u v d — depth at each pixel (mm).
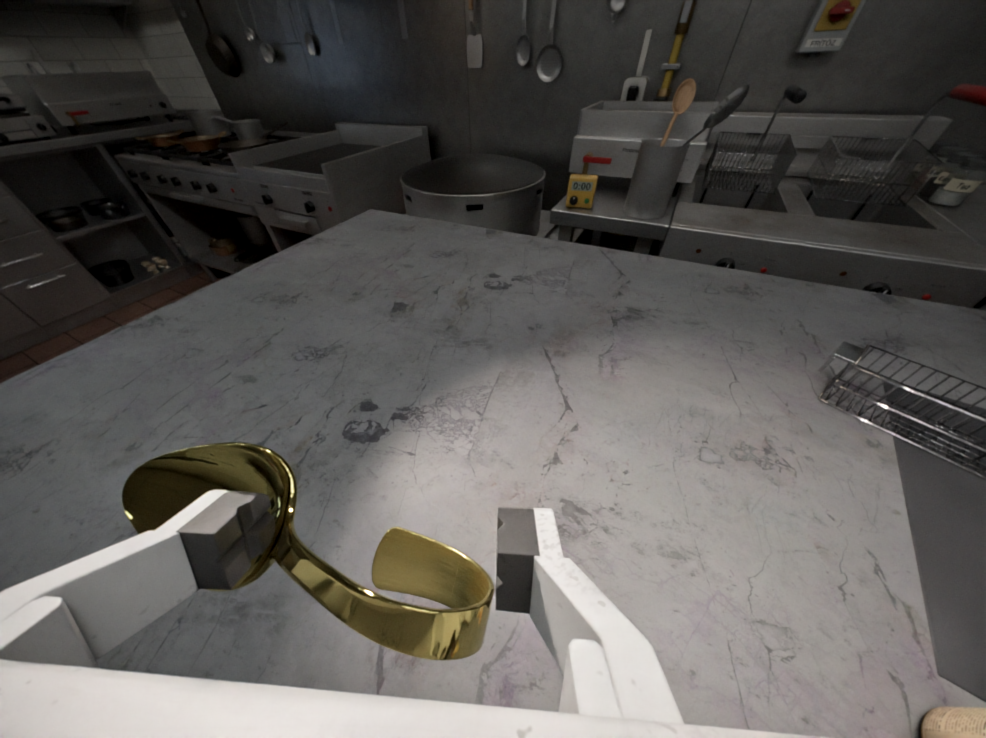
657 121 879
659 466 363
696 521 320
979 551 292
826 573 285
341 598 67
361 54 1584
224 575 78
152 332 579
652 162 764
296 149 1639
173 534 73
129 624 69
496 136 1534
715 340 516
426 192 1137
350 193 1342
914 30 880
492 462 373
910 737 217
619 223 862
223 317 607
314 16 1574
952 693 231
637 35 1122
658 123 880
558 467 366
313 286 681
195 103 2321
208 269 2417
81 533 329
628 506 332
